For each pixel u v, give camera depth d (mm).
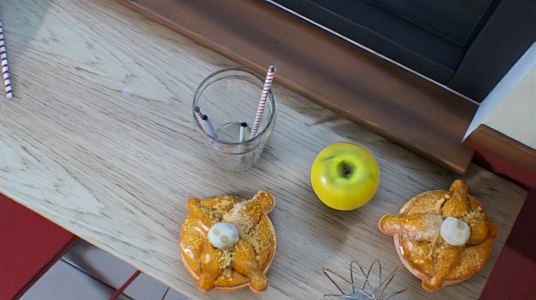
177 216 869
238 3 914
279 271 852
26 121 900
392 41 854
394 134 869
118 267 1764
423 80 888
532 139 767
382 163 890
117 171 884
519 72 708
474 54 787
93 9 944
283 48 898
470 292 848
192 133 898
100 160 887
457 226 795
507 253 1153
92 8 944
